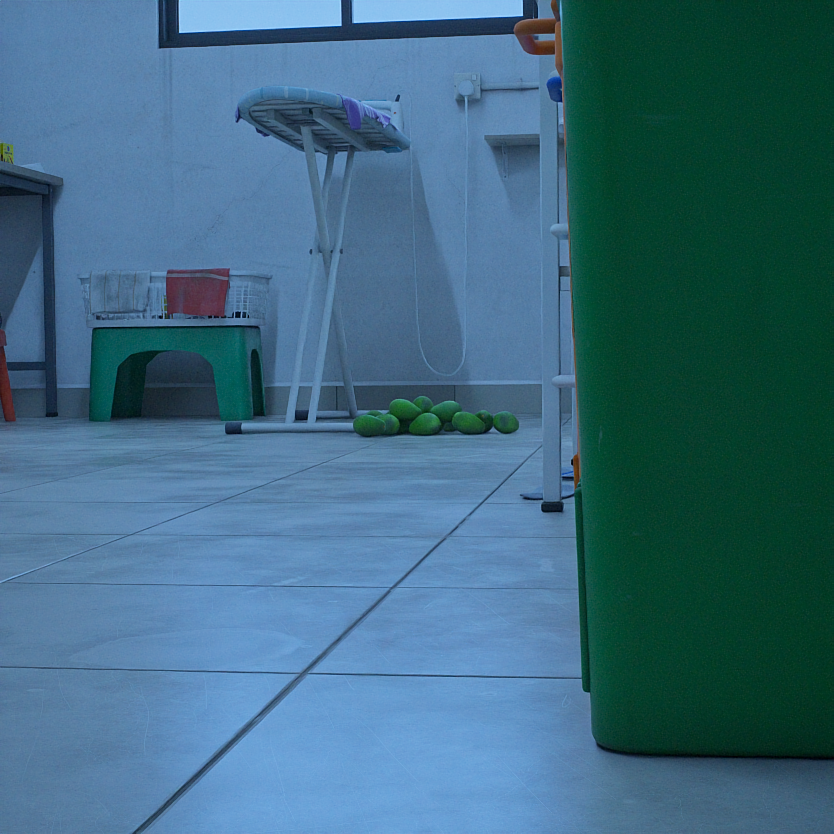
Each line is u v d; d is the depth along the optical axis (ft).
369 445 12.048
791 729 2.870
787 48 2.775
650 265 2.836
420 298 17.280
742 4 2.778
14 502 7.889
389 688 3.528
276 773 2.833
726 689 2.880
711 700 2.885
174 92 17.556
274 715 3.281
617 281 2.848
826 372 2.811
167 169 17.608
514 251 17.113
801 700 2.864
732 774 2.788
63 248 17.818
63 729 3.172
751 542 2.852
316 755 2.956
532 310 17.116
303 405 17.484
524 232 17.089
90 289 16.303
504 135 16.508
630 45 2.810
